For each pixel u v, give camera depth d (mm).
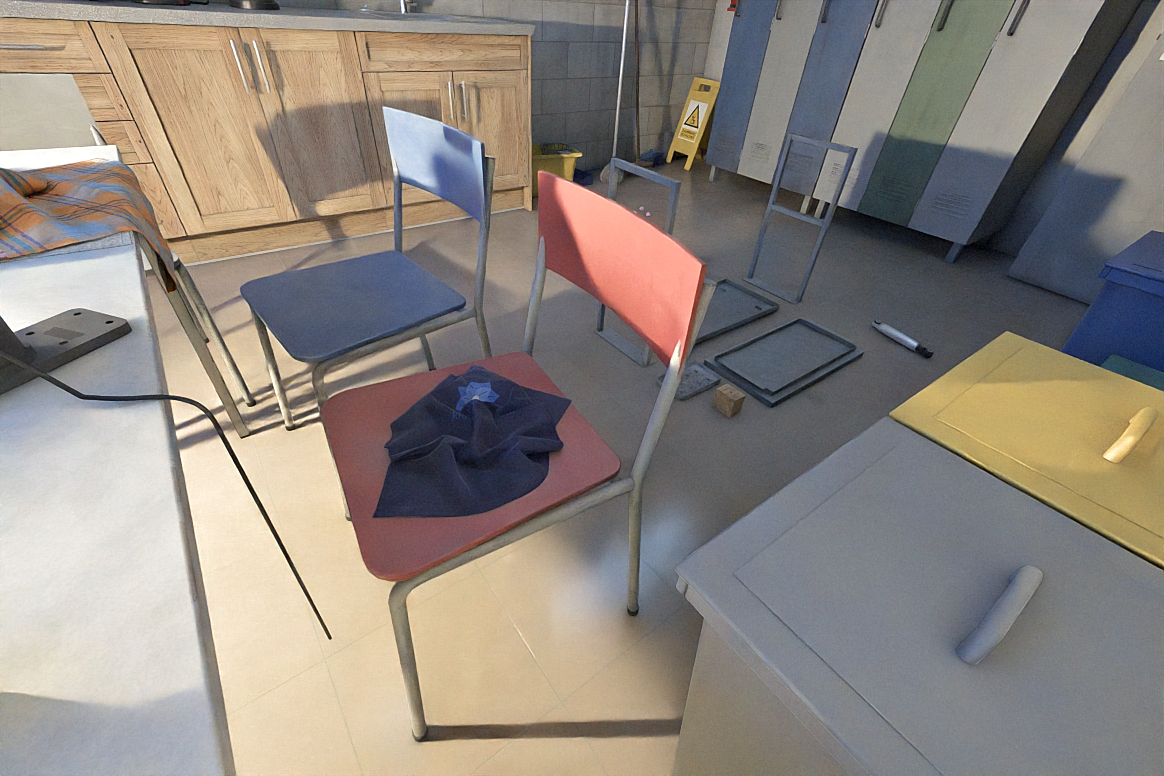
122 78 1790
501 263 2440
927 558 506
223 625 1017
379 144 2372
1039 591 484
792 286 2408
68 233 647
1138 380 1062
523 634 1031
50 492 345
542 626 1046
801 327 2050
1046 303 2396
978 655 420
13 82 1241
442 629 1031
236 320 1907
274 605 1054
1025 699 407
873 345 2014
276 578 1101
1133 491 596
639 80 3707
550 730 901
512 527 697
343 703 918
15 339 430
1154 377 1074
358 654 985
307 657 977
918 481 589
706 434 1542
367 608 1058
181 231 2106
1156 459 642
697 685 596
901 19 2517
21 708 246
